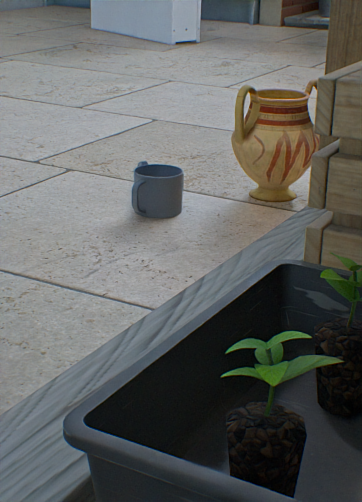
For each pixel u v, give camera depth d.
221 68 2.782
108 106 2.218
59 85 2.455
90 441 0.312
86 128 1.993
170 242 1.326
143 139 1.913
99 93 2.367
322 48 3.220
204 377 0.406
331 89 0.484
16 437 0.403
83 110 2.167
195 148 1.852
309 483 0.371
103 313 1.090
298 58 2.998
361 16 0.865
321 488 0.368
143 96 2.346
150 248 1.301
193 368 0.396
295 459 0.336
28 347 1.002
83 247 1.298
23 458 0.388
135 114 2.141
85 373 0.458
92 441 0.312
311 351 0.475
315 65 2.877
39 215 1.428
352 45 0.877
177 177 1.417
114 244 1.313
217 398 0.419
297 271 0.472
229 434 0.335
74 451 0.394
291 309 0.477
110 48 3.110
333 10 0.876
